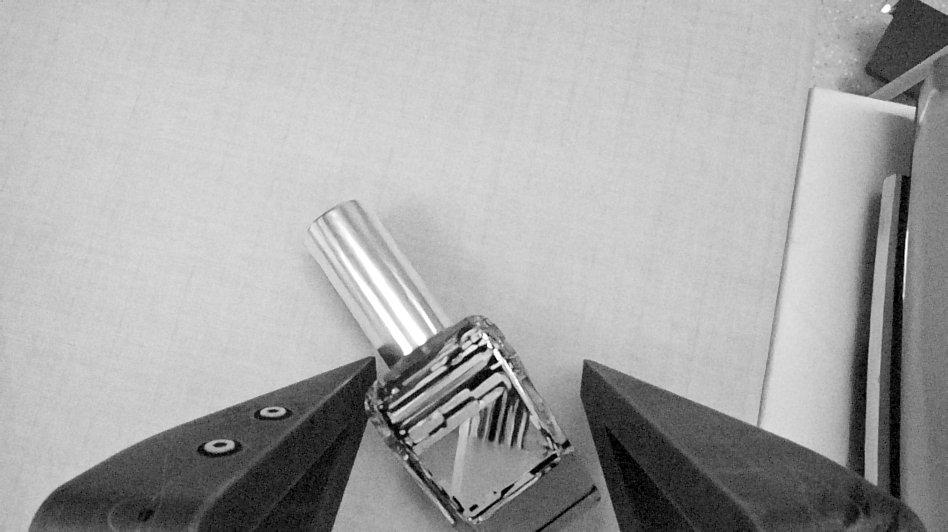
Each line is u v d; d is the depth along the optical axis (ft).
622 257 0.509
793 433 0.535
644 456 0.338
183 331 0.509
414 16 0.546
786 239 0.564
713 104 0.527
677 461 0.293
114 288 0.516
